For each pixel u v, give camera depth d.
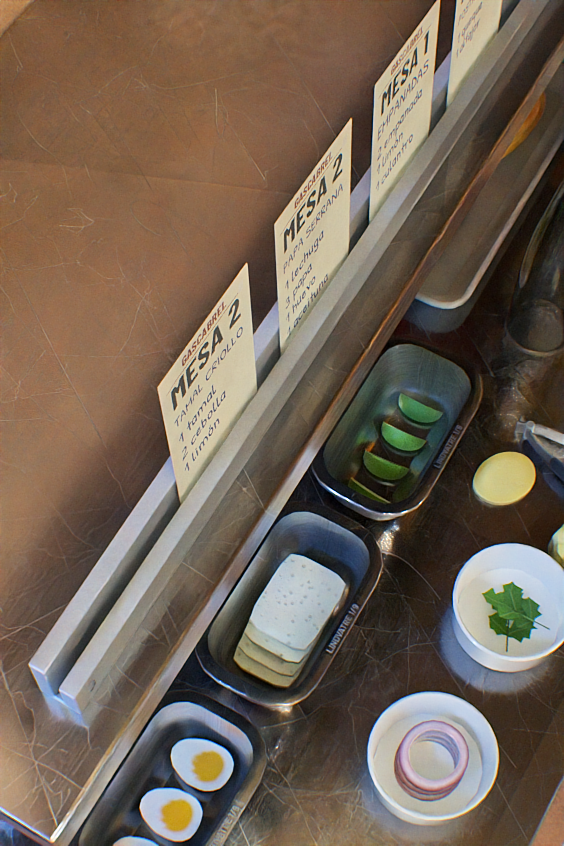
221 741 1.077
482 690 1.116
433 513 1.194
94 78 0.829
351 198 0.734
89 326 0.741
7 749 0.627
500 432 1.234
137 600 0.637
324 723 1.102
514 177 1.375
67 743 0.629
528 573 1.158
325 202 0.671
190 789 1.074
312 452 0.723
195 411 0.633
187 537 0.663
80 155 0.799
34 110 0.817
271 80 0.829
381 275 0.758
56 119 0.813
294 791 1.075
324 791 1.075
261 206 0.781
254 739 1.030
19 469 0.699
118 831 1.052
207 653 1.063
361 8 0.860
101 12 0.858
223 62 0.836
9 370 0.727
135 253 0.765
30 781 0.620
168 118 0.813
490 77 0.808
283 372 0.697
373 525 1.188
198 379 0.618
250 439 0.686
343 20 0.855
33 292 0.752
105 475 0.697
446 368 1.204
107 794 1.014
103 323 0.742
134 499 0.691
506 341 1.281
